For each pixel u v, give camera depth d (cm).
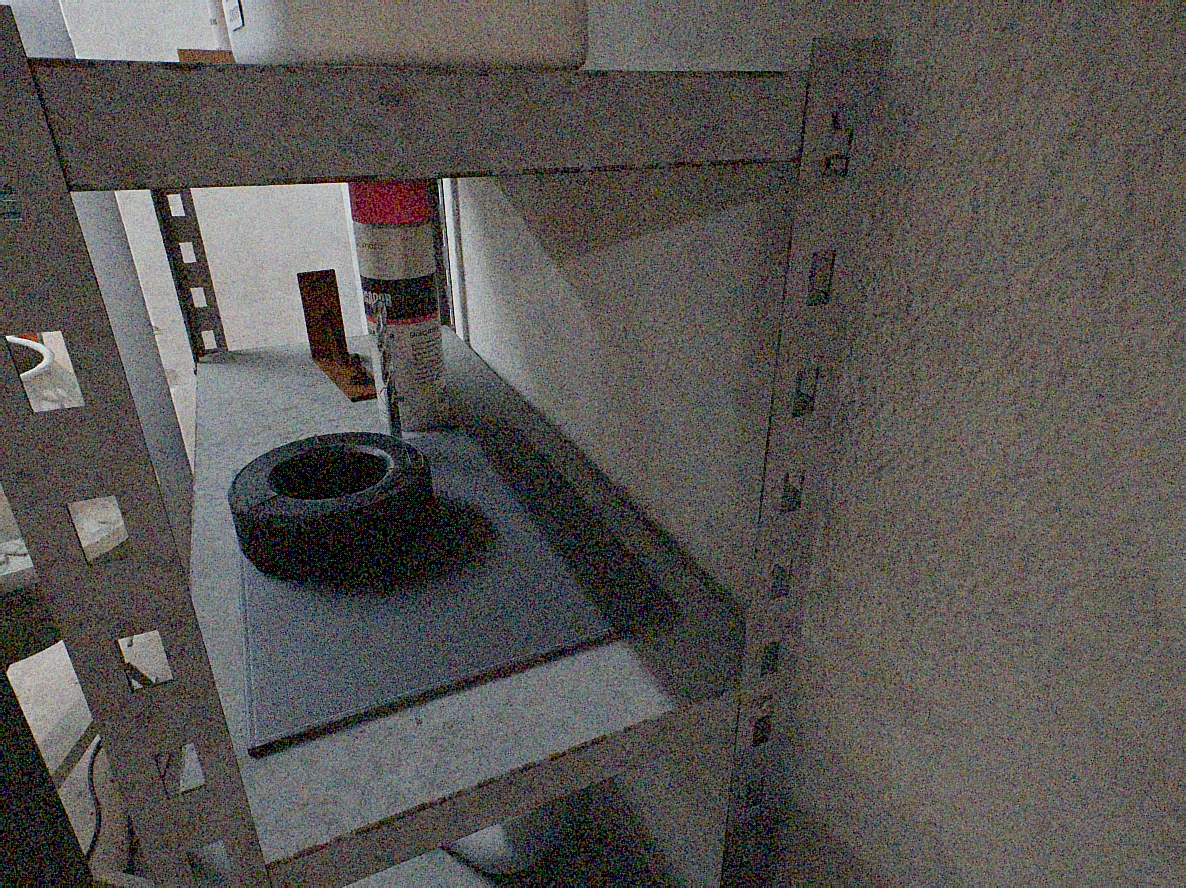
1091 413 24.9
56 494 21.6
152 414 194.2
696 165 26.4
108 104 18.8
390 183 59.3
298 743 36.1
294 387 78.1
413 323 64.4
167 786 202.5
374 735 36.5
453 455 62.9
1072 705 27.6
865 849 40.4
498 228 77.5
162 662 245.1
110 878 151.3
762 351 40.4
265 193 173.2
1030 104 24.9
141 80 18.9
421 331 65.1
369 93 21.1
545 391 73.6
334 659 40.6
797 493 37.2
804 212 28.8
